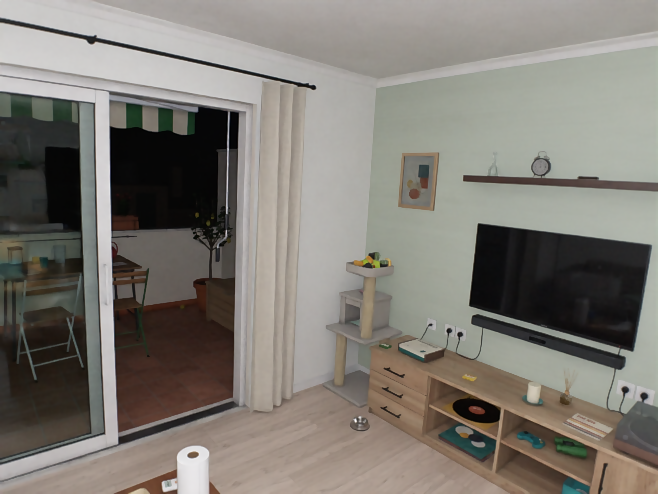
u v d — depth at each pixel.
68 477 2.305
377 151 3.542
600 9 1.847
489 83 2.773
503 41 2.360
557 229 2.513
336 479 2.435
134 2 2.073
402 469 2.550
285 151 2.869
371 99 3.494
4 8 1.896
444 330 3.155
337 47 2.659
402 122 3.329
